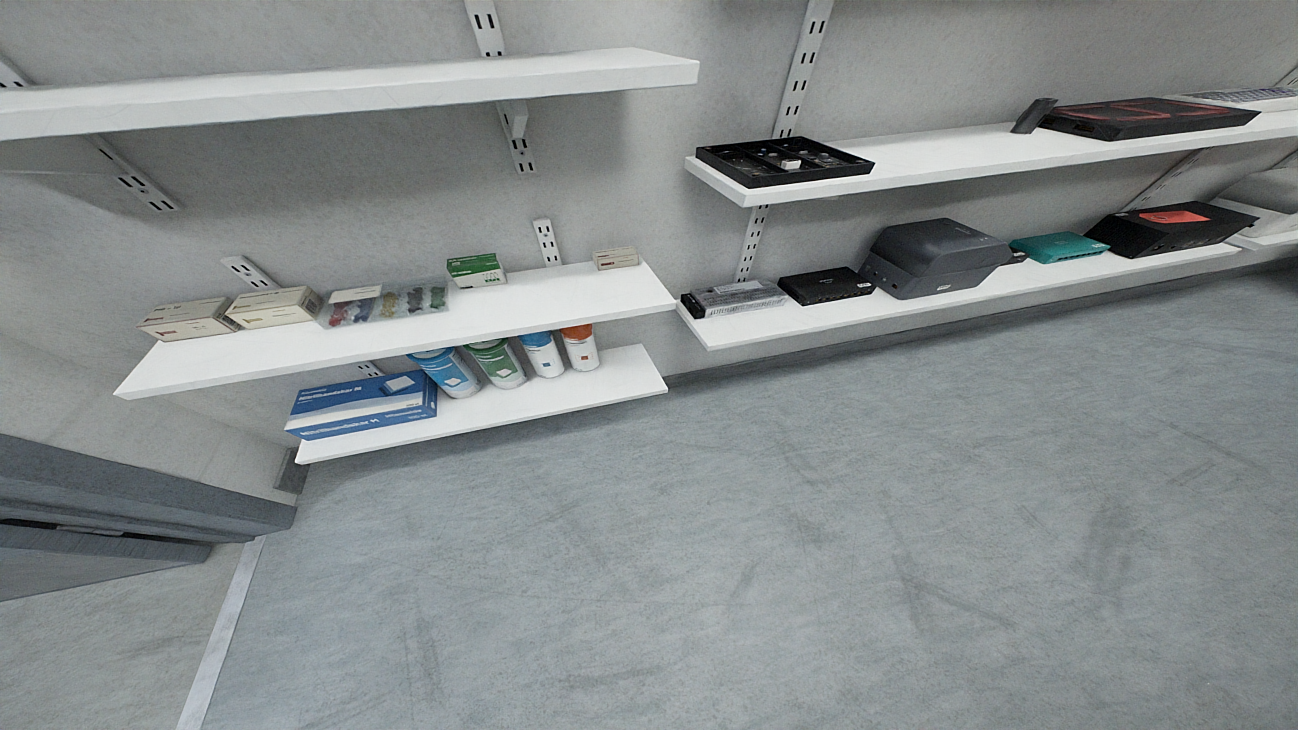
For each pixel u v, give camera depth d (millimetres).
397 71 328
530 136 483
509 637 723
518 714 644
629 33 418
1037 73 570
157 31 340
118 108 254
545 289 601
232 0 334
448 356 693
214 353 514
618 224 626
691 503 901
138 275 517
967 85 561
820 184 447
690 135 529
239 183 453
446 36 386
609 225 624
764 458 982
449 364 706
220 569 829
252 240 513
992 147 525
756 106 516
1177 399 1074
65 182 415
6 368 534
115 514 642
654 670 680
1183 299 1402
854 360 1229
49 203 427
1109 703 630
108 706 669
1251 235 905
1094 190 838
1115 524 835
